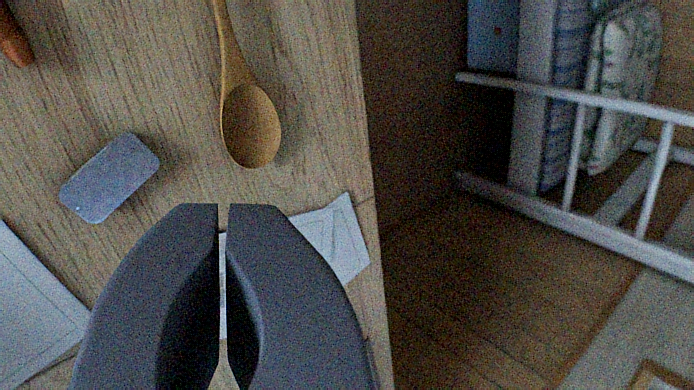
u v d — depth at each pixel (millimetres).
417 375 1077
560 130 1489
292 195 350
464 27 1558
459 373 1066
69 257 247
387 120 1451
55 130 220
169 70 252
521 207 1647
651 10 1424
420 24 1401
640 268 1307
